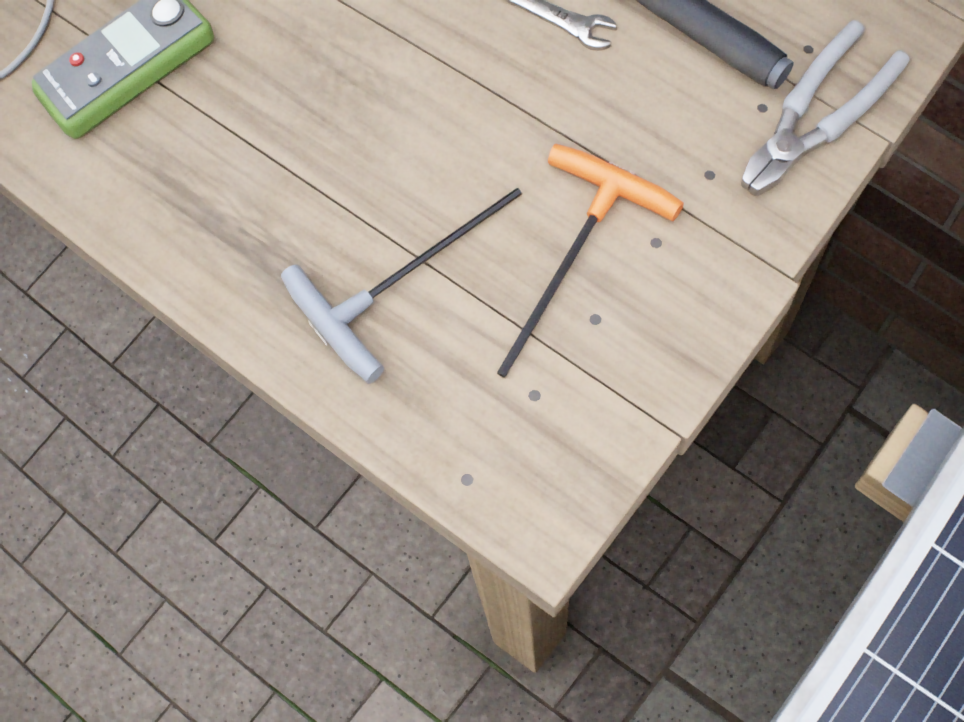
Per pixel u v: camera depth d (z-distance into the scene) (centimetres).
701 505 164.1
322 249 82.5
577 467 75.9
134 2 91.8
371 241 82.6
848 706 78.1
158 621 161.5
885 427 167.1
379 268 81.8
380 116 86.4
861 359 171.0
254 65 88.7
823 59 85.0
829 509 163.0
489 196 83.5
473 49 88.2
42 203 85.2
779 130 83.0
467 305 80.4
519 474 75.9
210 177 85.2
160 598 162.7
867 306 167.7
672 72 86.7
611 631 158.3
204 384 174.4
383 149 85.3
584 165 82.1
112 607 162.5
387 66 88.1
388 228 82.9
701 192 82.8
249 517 166.6
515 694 155.8
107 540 166.1
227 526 166.7
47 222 84.8
